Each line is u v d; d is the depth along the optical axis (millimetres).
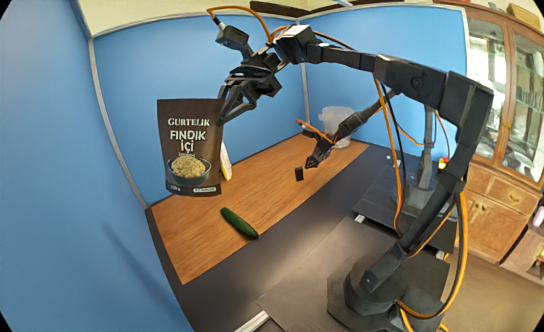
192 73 757
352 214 600
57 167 132
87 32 317
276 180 853
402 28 617
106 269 159
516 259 410
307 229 578
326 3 1480
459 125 94
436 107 111
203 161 332
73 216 138
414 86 120
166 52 640
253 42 905
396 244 216
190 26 659
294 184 807
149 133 711
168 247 554
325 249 470
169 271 467
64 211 120
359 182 751
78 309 61
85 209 182
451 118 99
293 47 279
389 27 665
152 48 591
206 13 662
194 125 318
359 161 903
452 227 399
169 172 332
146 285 263
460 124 93
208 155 332
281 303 351
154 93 672
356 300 279
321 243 490
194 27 673
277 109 1173
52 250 70
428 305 213
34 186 73
